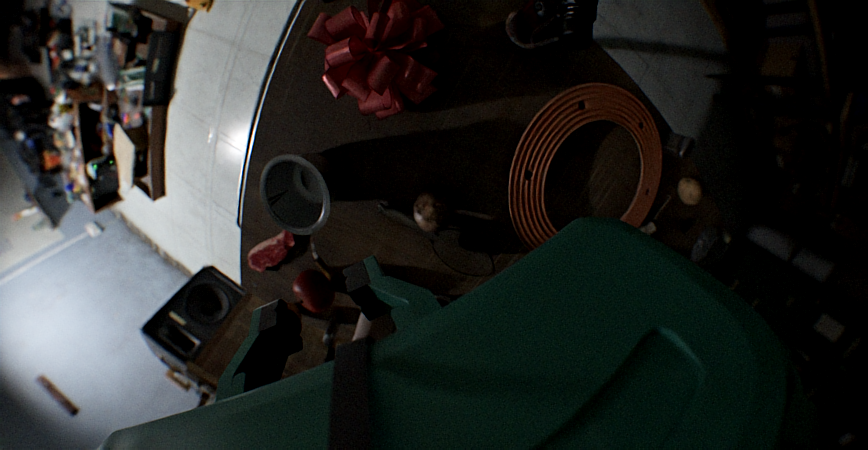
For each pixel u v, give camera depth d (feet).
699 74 3.106
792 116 2.614
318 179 0.708
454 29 0.733
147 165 3.133
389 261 1.078
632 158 0.939
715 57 2.912
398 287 0.243
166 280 3.937
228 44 2.659
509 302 0.168
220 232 4.034
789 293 2.689
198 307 3.482
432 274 1.115
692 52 2.936
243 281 1.127
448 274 1.119
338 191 0.942
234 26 2.551
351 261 1.073
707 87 3.202
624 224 0.201
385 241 1.037
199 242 4.123
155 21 2.009
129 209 3.625
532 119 0.817
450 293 1.167
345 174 0.917
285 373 3.047
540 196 0.918
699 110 3.416
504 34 0.743
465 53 0.769
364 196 0.955
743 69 2.184
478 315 0.164
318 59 0.739
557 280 0.172
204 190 3.637
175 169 3.385
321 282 0.990
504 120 0.867
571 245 0.199
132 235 3.795
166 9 2.054
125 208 3.599
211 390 2.016
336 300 1.172
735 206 4.542
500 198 0.984
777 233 3.747
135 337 2.348
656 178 0.910
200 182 3.562
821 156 1.289
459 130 0.876
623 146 0.916
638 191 0.934
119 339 2.007
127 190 3.404
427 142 0.887
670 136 0.817
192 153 3.311
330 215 0.980
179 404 2.165
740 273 4.530
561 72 0.798
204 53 2.624
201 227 3.967
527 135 0.830
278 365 0.214
